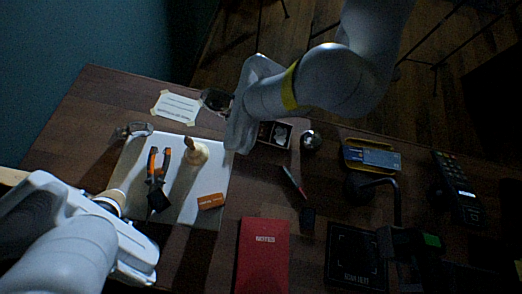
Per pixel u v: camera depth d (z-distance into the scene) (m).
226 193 0.687
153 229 0.628
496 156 1.992
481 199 0.781
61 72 0.716
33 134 0.674
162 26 1.260
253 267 0.611
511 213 0.774
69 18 0.699
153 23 1.165
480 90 2.057
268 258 0.623
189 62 1.807
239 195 0.690
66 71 0.732
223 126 0.771
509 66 1.857
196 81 1.920
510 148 2.043
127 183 0.665
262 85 0.341
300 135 0.792
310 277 0.628
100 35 0.837
